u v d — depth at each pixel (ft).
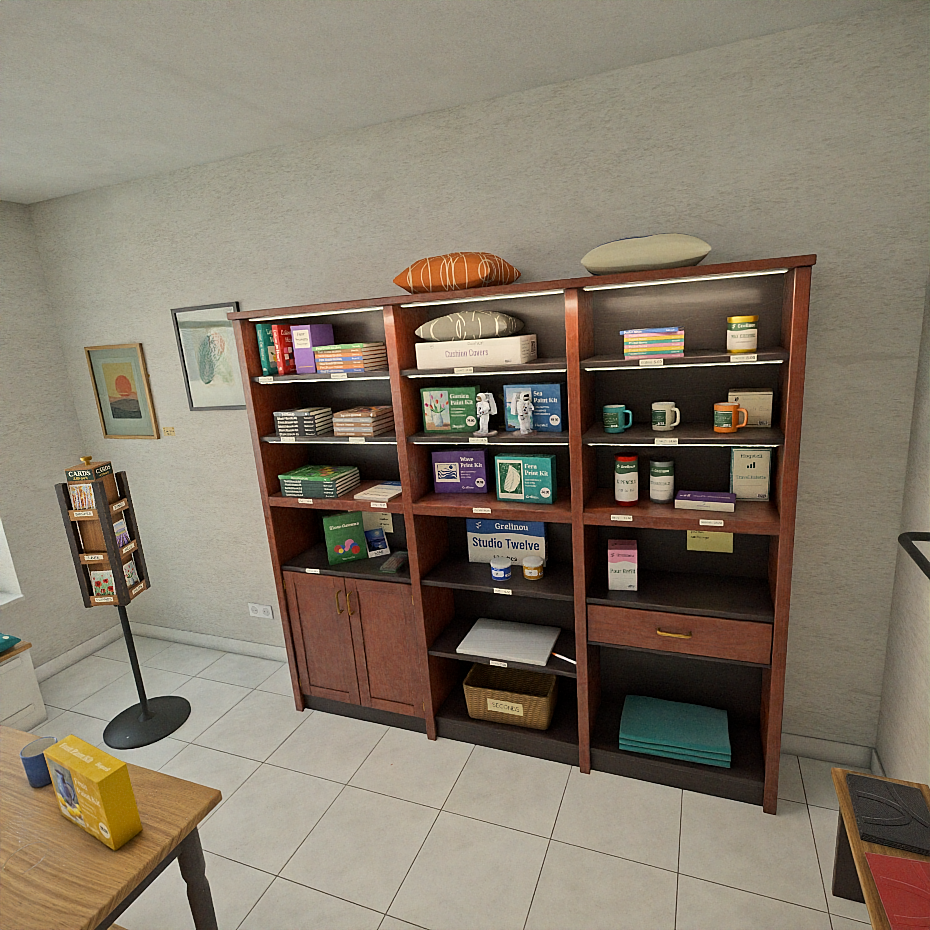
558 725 8.381
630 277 6.137
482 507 7.548
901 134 6.013
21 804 4.815
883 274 6.357
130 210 9.956
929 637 5.929
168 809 4.649
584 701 7.685
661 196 6.957
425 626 8.437
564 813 7.359
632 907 6.131
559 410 7.247
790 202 6.504
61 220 10.596
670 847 6.785
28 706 9.734
